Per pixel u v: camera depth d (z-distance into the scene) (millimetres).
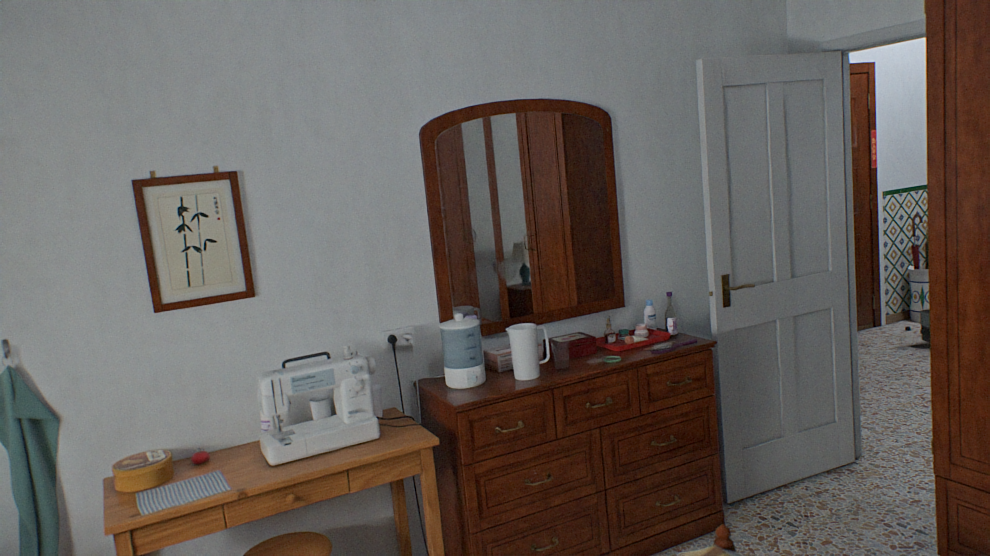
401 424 2896
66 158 2551
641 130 3572
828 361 3830
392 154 3044
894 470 3827
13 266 2511
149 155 2658
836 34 3676
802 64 3569
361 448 2687
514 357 2998
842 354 3846
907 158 6518
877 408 4670
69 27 2525
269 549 2673
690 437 3288
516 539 2940
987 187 2514
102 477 2679
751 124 3495
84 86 2557
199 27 2695
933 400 2790
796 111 3598
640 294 3650
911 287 6535
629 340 3317
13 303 2520
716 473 3370
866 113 6253
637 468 3180
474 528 2852
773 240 3602
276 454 2596
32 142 2506
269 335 2890
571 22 3357
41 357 2567
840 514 3444
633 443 3154
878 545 3169
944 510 2822
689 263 3767
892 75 6348
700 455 3320
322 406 2900
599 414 3072
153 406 2732
